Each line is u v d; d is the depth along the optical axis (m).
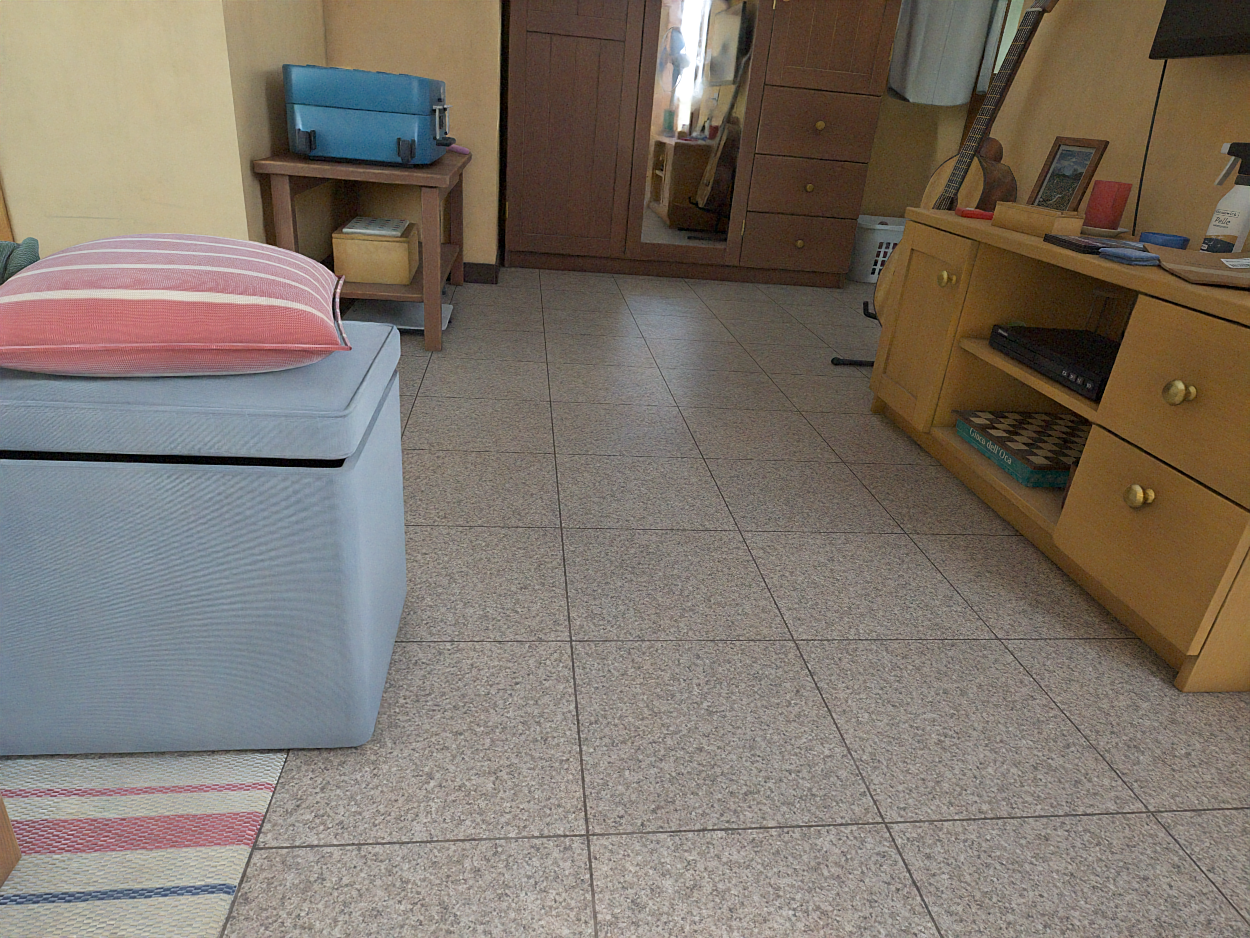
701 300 3.075
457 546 1.253
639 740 0.903
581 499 1.440
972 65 3.449
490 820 0.786
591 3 2.944
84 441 0.663
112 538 0.703
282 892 0.697
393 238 2.164
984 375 1.696
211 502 0.700
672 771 0.865
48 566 0.707
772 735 0.929
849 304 3.256
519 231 3.253
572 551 1.270
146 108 1.781
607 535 1.328
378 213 2.863
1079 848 0.818
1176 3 1.515
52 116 1.766
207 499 0.698
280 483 0.700
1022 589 1.286
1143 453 1.125
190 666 0.769
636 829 0.791
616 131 3.143
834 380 2.258
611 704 0.953
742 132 3.196
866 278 3.752
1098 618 1.226
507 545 1.269
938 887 0.761
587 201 3.242
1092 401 1.307
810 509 1.485
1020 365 1.480
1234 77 1.498
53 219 1.853
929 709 0.996
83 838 0.723
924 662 1.084
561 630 1.078
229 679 0.781
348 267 2.177
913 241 1.800
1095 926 0.737
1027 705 1.020
